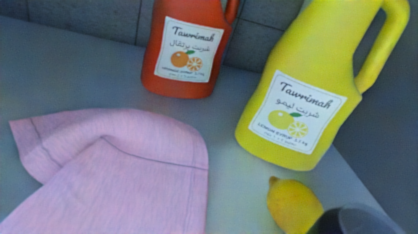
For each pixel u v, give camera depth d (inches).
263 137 12.97
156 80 15.35
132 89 15.73
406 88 16.06
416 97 15.40
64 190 8.28
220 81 20.31
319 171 14.39
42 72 14.48
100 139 10.55
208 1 13.30
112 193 9.13
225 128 15.19
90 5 19.78
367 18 9.84
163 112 14.71
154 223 8.87
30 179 9.06
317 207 9.49
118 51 19.46
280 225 9.77
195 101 16.72
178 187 10.48
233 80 21.20
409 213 14.78
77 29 20.69
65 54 16.84
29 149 9.52
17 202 8.30
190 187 10.65
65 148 9.50
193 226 9.24
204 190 10.74
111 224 8.39
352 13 9.84
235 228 9.85
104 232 8.12
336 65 10.60
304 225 9.21
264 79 12.32
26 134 10.41
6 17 18.70
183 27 13.63
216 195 10.91
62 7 19.62
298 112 11.91
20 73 13.83
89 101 13.58
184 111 15.41
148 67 15.22
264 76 12.33
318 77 10.90
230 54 23.65
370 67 11.41
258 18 22.01
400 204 15.32
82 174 9.05
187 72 15.28
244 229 9.93
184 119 14.74
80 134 9.76
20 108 11.72
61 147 9.43
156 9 13.64
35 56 15.61
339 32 10.15
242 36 22.78
